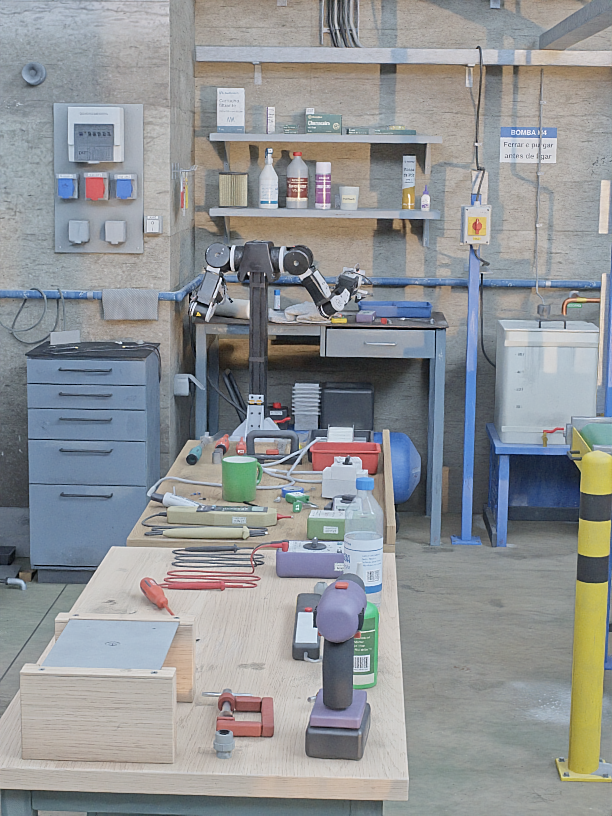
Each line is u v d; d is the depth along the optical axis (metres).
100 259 5.963
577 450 4.491
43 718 1.923
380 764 1.933
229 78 6.665
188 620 2.133
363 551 2.558
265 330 6.008
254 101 6.676
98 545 5.675
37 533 5.677
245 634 2.445
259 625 2.492
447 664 4.896
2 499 6.136
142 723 1.918
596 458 3.882
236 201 6.526
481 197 6.193
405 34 6.603
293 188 6.539
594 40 6.574
